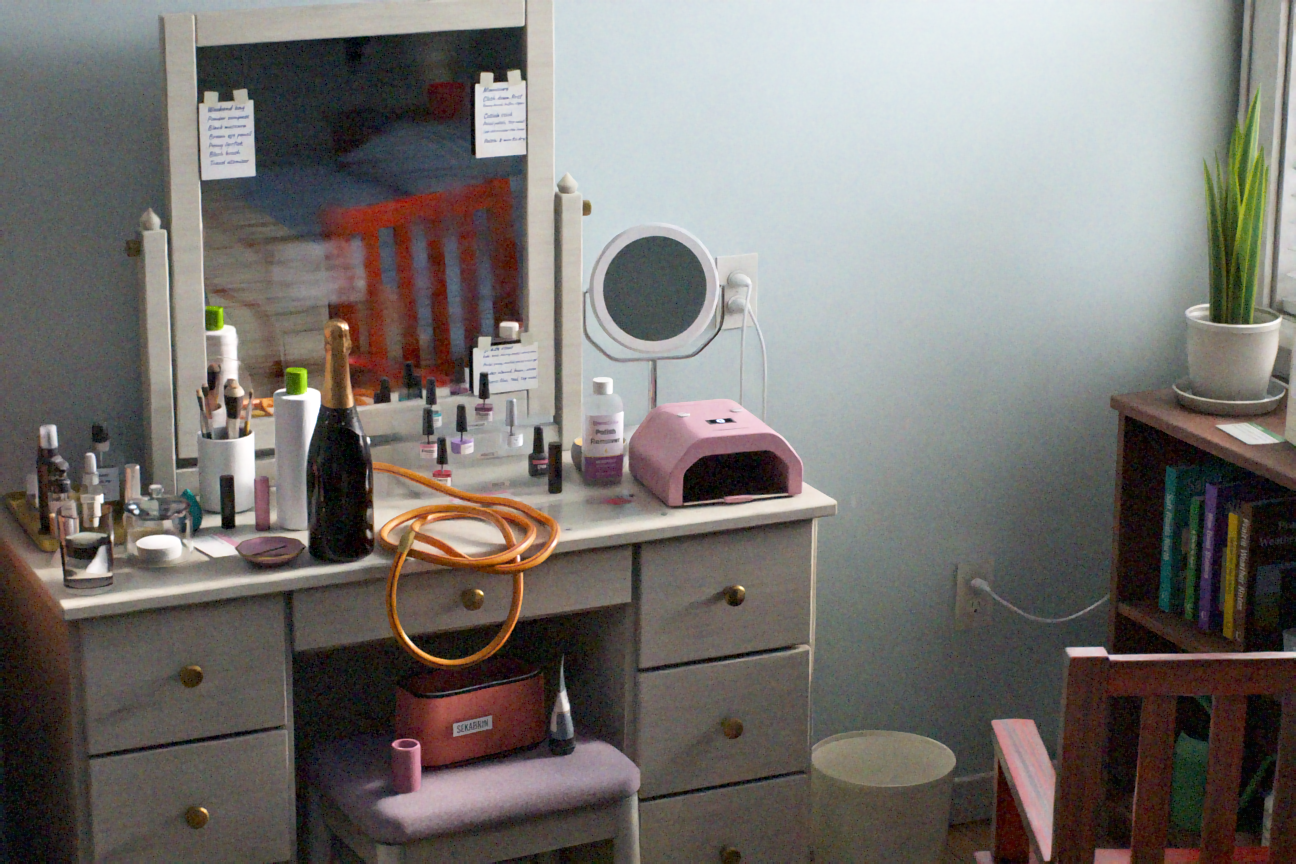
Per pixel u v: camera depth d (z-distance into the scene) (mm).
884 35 4671
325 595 4012
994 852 3972
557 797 4121
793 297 4722
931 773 4669
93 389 4288
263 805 4053
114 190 4227
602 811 4184
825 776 4532
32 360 4240
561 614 4188
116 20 4167
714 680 4298
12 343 4222
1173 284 5016
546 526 4172
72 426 4289
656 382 4538
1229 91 4964
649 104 4535
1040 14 4777
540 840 4149
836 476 4839
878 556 4911
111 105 4194
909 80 4709
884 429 4854
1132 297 4988
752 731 4346
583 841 4182
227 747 4009
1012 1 4750
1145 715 3444
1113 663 3410
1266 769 4768
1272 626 4704
